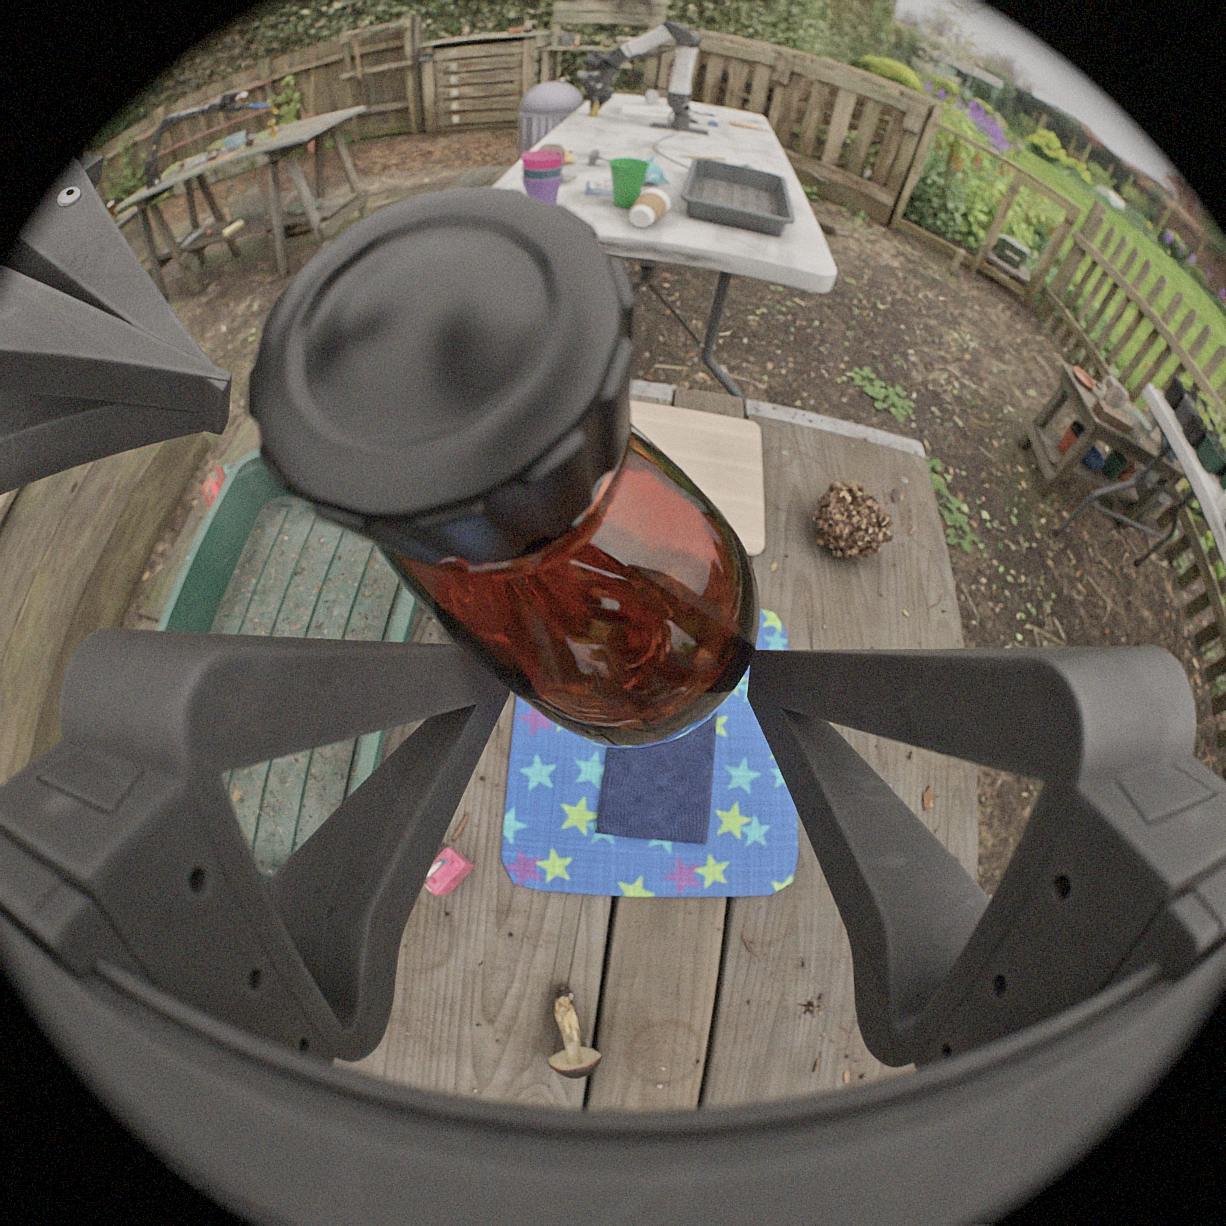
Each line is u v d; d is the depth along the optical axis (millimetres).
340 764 370
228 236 1801
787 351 1904
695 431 541
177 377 51
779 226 900
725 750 401
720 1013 315
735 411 567
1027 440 1794
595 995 317
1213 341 4408
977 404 1928
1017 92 9354
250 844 332
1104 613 1499
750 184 1077
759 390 1773
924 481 551
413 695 66
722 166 1050
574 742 396
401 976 309
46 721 875
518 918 338
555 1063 275
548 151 838
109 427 50
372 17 2701
